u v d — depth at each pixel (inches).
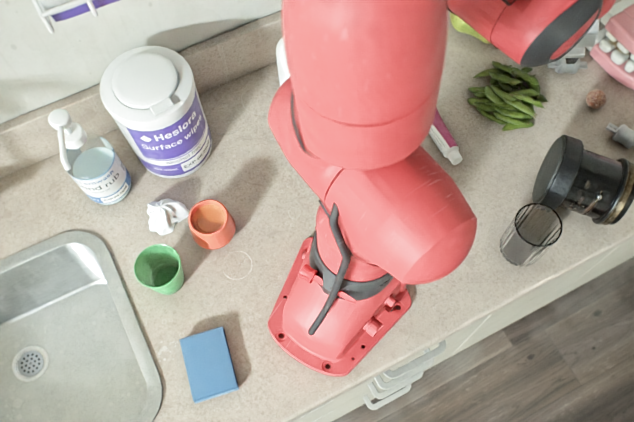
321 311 30.80
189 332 34.88
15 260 36.39
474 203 38.00
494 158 39.22
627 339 69.53
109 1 27.85
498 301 35.58
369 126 16.23
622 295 71.53
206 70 39.34
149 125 32.57
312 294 31.95
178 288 35.33
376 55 13.70
